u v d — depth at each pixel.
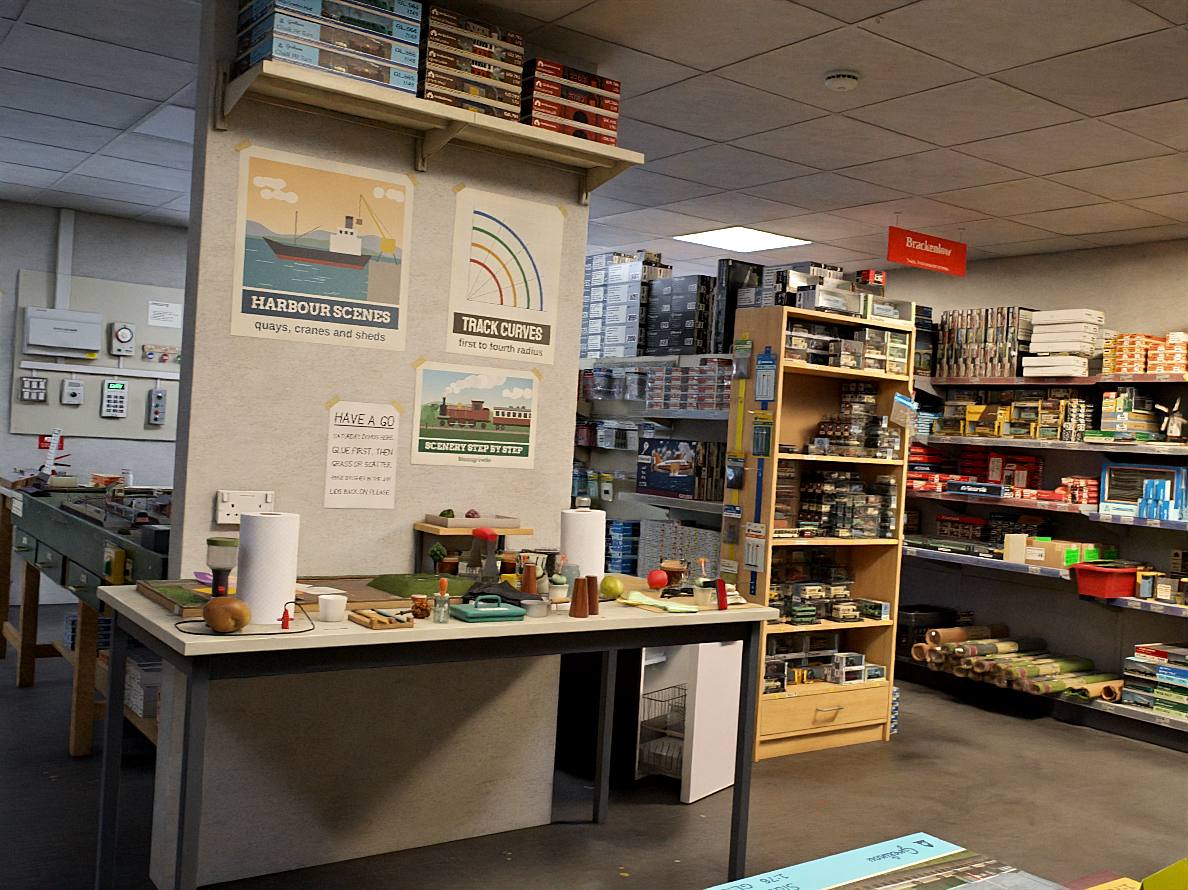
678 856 3.411
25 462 6.875
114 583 3.304
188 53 3.760
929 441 6.470
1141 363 5.502
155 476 7.321
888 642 4.947
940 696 5.916
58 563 4.093
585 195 3.597
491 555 3.098
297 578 2.918
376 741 3.257
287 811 3.110
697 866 3.340
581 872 3.239
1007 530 6.283
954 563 6.667
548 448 3.559
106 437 7.138
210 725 2.978
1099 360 5.877
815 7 3.036
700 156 4.700
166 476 7.361
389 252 3.216
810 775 4.341
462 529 3.204
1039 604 6.279
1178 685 5.094
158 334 7.278
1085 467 6.097
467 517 3.309
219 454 2.962
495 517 3.436
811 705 4.651
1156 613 5.748
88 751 4.034
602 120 3.356
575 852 3.391
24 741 4.149
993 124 3.993
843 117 4.013
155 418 7.230
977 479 6.540
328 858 3.186
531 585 2.979
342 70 2.792
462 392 3.371
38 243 6.867
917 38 3.214
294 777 3.118
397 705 3.291
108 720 2.765
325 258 3.106
